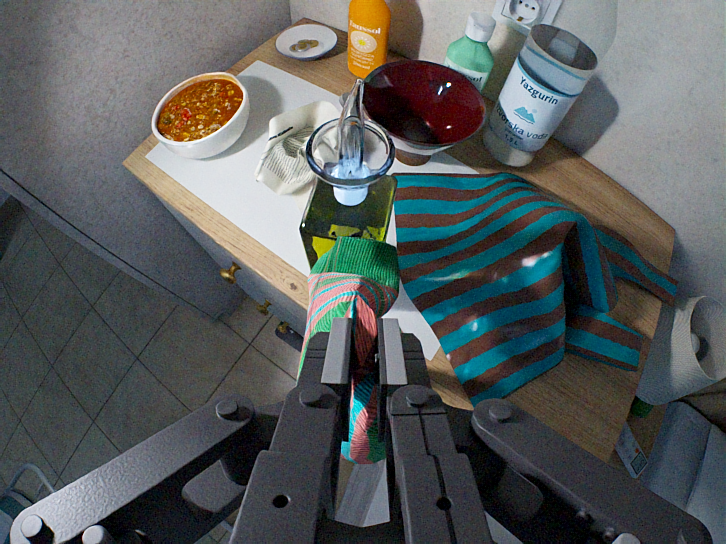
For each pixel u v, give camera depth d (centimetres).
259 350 118.4
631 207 46.4
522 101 36.5
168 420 107.1
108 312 118.7
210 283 97.0
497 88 49.8
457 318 38.1
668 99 32.6
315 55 52.3
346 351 9.6
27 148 31.4
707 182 36.3
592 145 46.7
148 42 38.9
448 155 46.7
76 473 95.1
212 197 42.6
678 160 37.7
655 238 44.8
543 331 33.7
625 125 40.1
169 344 116.6
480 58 37.5
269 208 42.4
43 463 93.9
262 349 118.6
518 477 7.4
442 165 46.1
